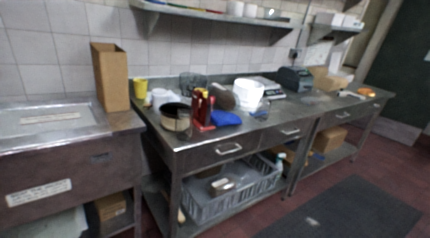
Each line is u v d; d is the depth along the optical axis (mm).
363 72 3537
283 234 1689
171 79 1528
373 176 2557
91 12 1162
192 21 1483
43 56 1133
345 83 2160
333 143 2484
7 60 1073
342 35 2523
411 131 3293
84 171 1024
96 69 1126
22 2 1020
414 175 2700
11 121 970
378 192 2302
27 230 1199
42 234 1218
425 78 3072
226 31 1671
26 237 1198
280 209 1911
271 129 1298
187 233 1373
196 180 1768
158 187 1671
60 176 974
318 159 2330
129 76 1402
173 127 1046
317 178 2369
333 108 1688
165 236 1339
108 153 1050
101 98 1167
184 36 1495
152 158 1797
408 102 3238
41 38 1101
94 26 1193
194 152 1050
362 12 2619
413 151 3248
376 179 2514
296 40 2189
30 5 1037
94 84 1311
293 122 1412
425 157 3137
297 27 1740
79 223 1288
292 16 2010
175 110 1162
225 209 1530
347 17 2124
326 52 2587
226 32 1674
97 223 1336
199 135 1064
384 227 1911
